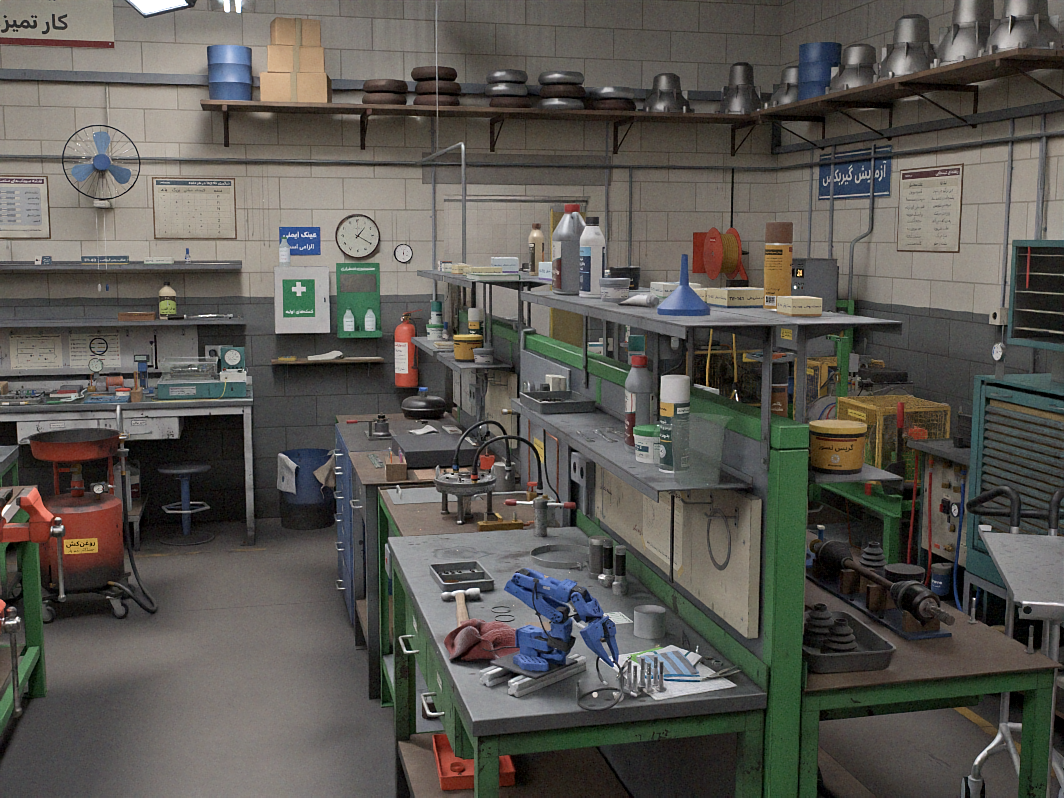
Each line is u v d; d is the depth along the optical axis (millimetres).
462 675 2619
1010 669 2661
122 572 5866
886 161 6889
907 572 3162
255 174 7518
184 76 7299
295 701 4744
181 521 7686
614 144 8027
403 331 7700
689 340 3130
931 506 5435
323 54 7145
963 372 6220
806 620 2814
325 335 7748
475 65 7750
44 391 6842
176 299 7503
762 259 8387
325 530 7491
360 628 5360
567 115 7579
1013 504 3772
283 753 4268
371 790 3985
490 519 4142
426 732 3971
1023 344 4404
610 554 3273
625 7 7931
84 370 7400
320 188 7622
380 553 4615
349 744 4344
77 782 4039
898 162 6779
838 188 7456
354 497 5278
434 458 4929
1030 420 4386
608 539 3278
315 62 7142
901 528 5792
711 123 8173
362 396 7855
